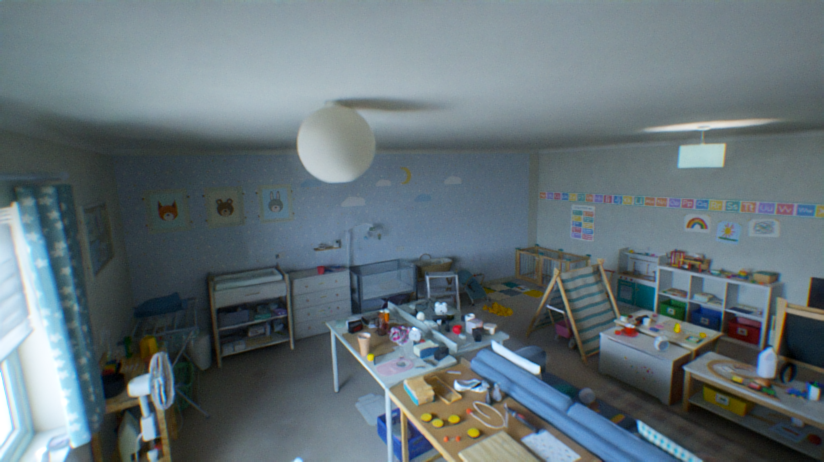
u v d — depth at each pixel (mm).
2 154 1672
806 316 3064
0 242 1700
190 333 3296
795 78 1435
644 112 2293
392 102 1705
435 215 6248
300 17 738
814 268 4182
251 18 736
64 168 2486
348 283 5165
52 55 923
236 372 4219
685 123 3036
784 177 4317
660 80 1403
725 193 4809
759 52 1071
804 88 1648
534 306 5938
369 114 2053
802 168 4182
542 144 5532
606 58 1088
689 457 1716
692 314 4965
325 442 3091
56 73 1081
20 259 1851
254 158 4753
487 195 6760
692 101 1921
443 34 854
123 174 4112
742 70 1282
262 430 3256
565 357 4343
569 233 6881
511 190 7040
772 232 4455
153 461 2289
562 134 3795
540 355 3214
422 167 6007
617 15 773
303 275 4944
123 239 4184
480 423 2168
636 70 1240
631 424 2567
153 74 1121
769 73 1338
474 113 2129
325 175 1617
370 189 5603
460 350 3040
